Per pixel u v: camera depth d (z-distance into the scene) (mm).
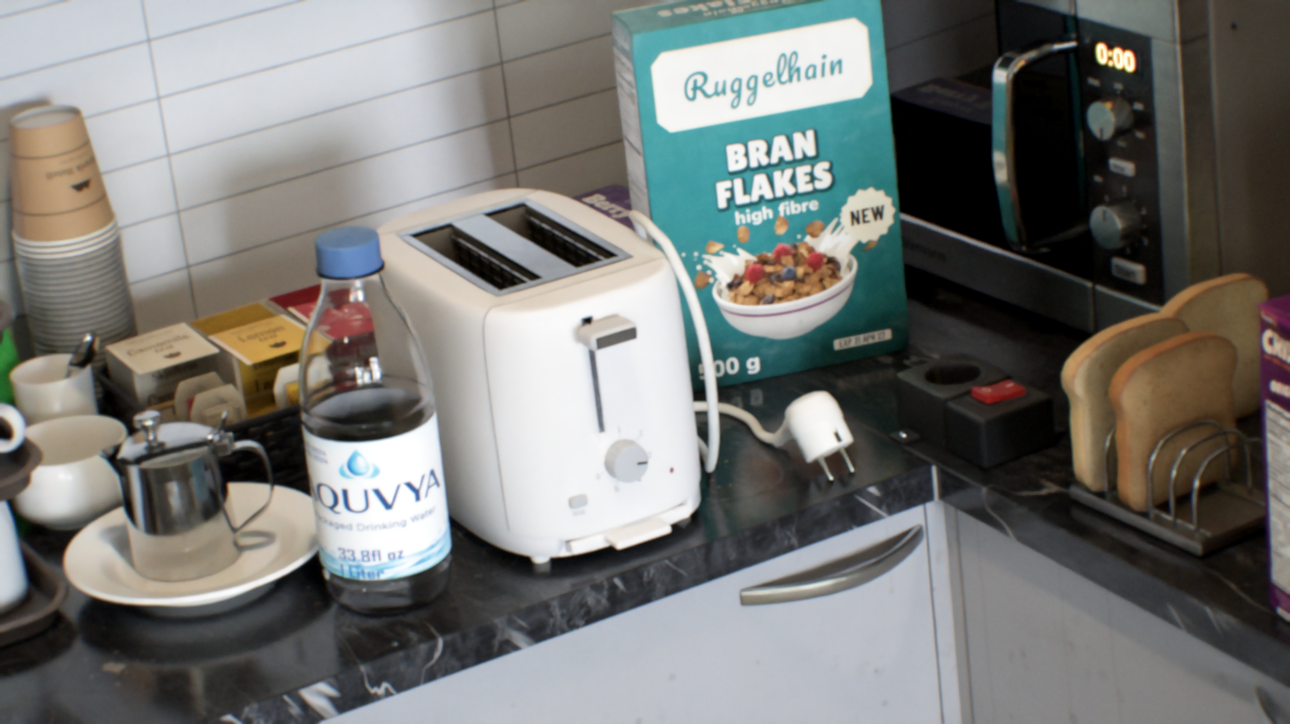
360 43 2724
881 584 2393
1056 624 2314
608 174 2881
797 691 2383
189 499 2277
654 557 2278
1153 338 2251
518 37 2797
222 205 2703
